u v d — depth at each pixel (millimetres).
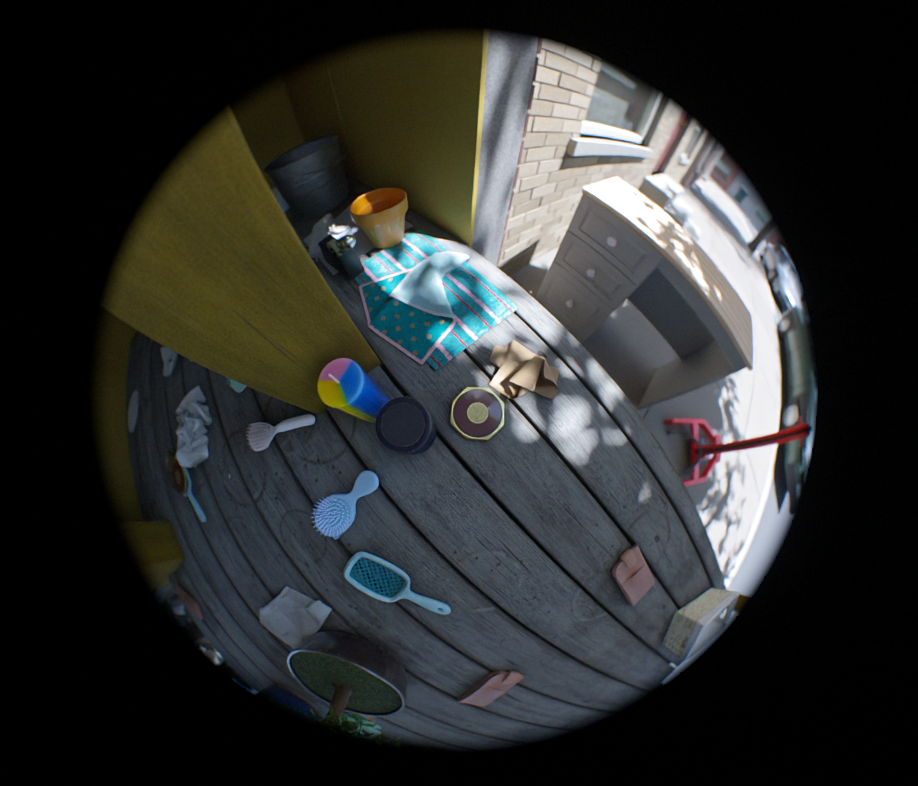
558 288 1125
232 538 357
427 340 479
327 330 295
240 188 87
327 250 478
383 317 487
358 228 589
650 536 367
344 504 382
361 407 335
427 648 310
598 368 472
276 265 169
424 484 413
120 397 451
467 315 497
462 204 457
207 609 257
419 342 477
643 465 414
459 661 298
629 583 321
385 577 344
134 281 52
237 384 448
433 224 587
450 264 524
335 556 369
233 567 332
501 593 352
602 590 340
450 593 354
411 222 591
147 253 52
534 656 295
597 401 456
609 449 426
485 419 436
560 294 1145
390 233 503
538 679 264
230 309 159
